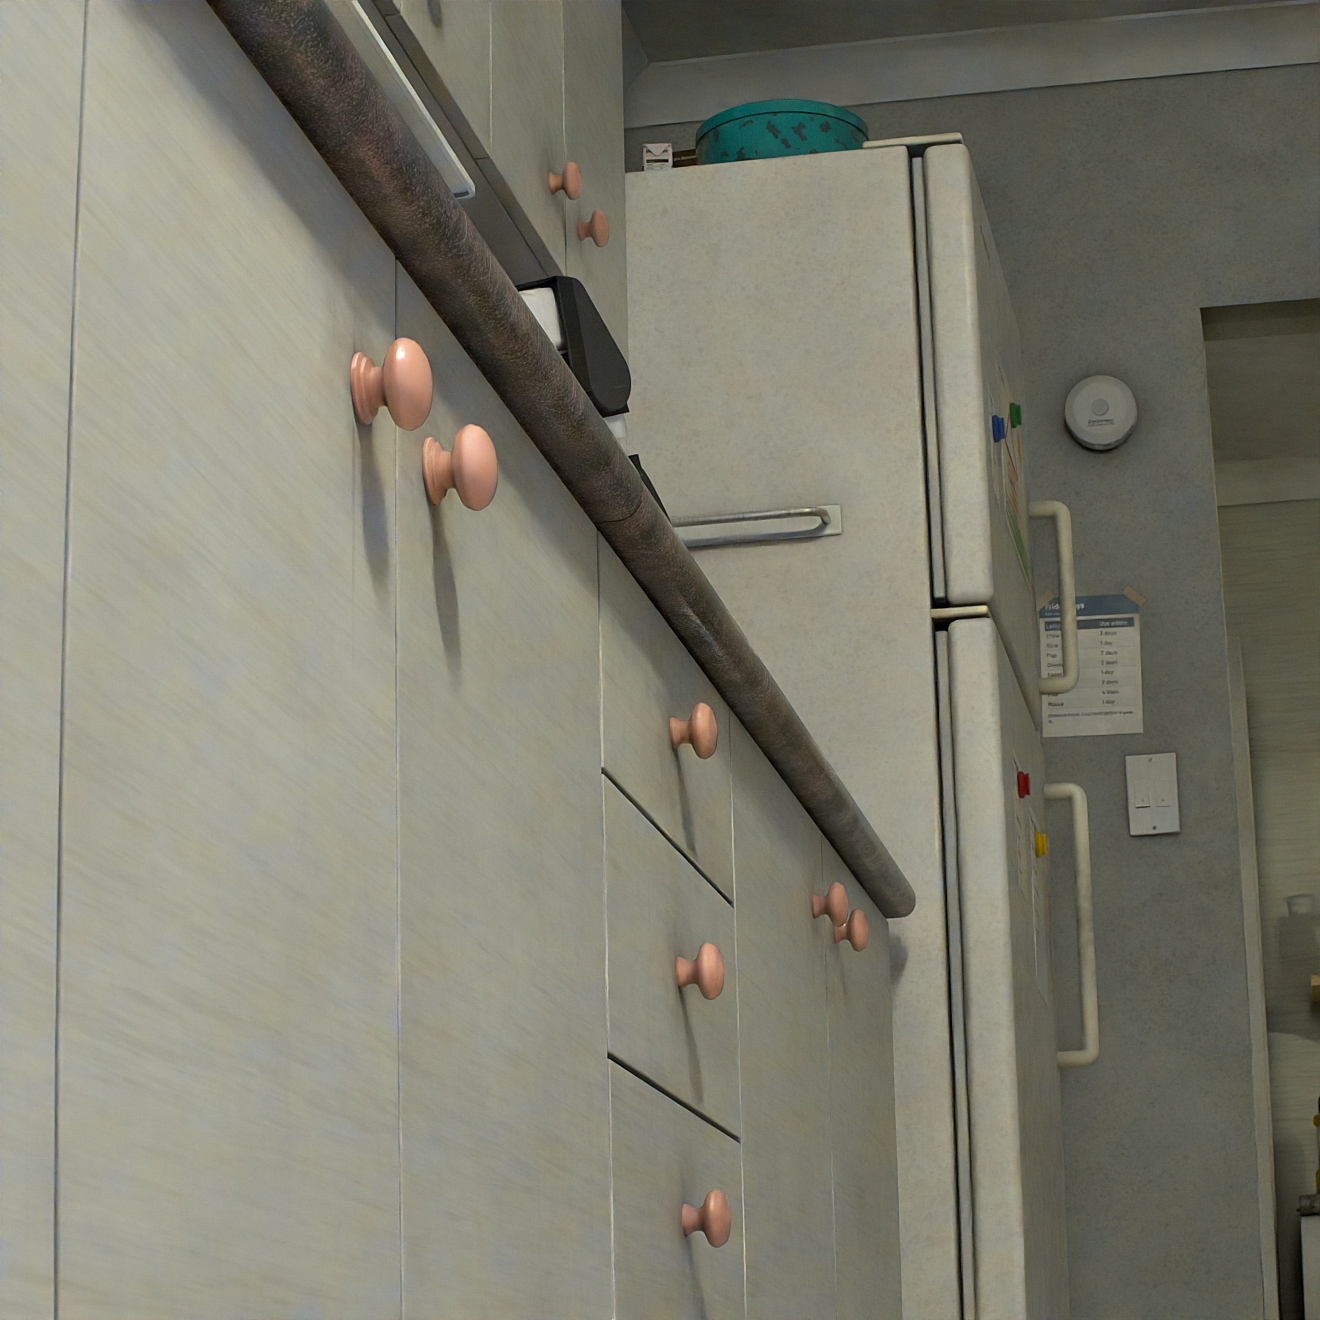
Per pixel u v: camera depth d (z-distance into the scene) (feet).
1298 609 23.376
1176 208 16.496
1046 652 16.066
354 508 4.921
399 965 4.983
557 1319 5.814
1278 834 23.010
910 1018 11.019
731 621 7.646
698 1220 7.015
